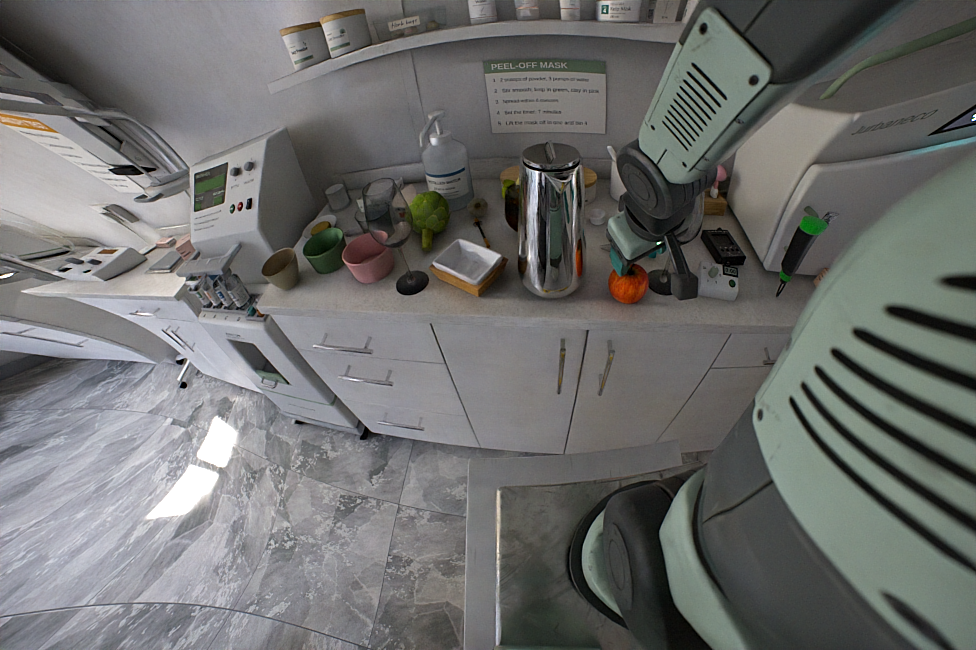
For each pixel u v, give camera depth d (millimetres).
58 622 1048
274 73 733
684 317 579
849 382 57
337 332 794
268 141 745
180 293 952
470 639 394
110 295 999
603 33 473
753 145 586
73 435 1547
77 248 1482
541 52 680
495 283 686
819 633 70
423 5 599
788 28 90
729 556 88
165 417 1545
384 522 1175
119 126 921
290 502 1218
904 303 50
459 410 1019
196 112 836
